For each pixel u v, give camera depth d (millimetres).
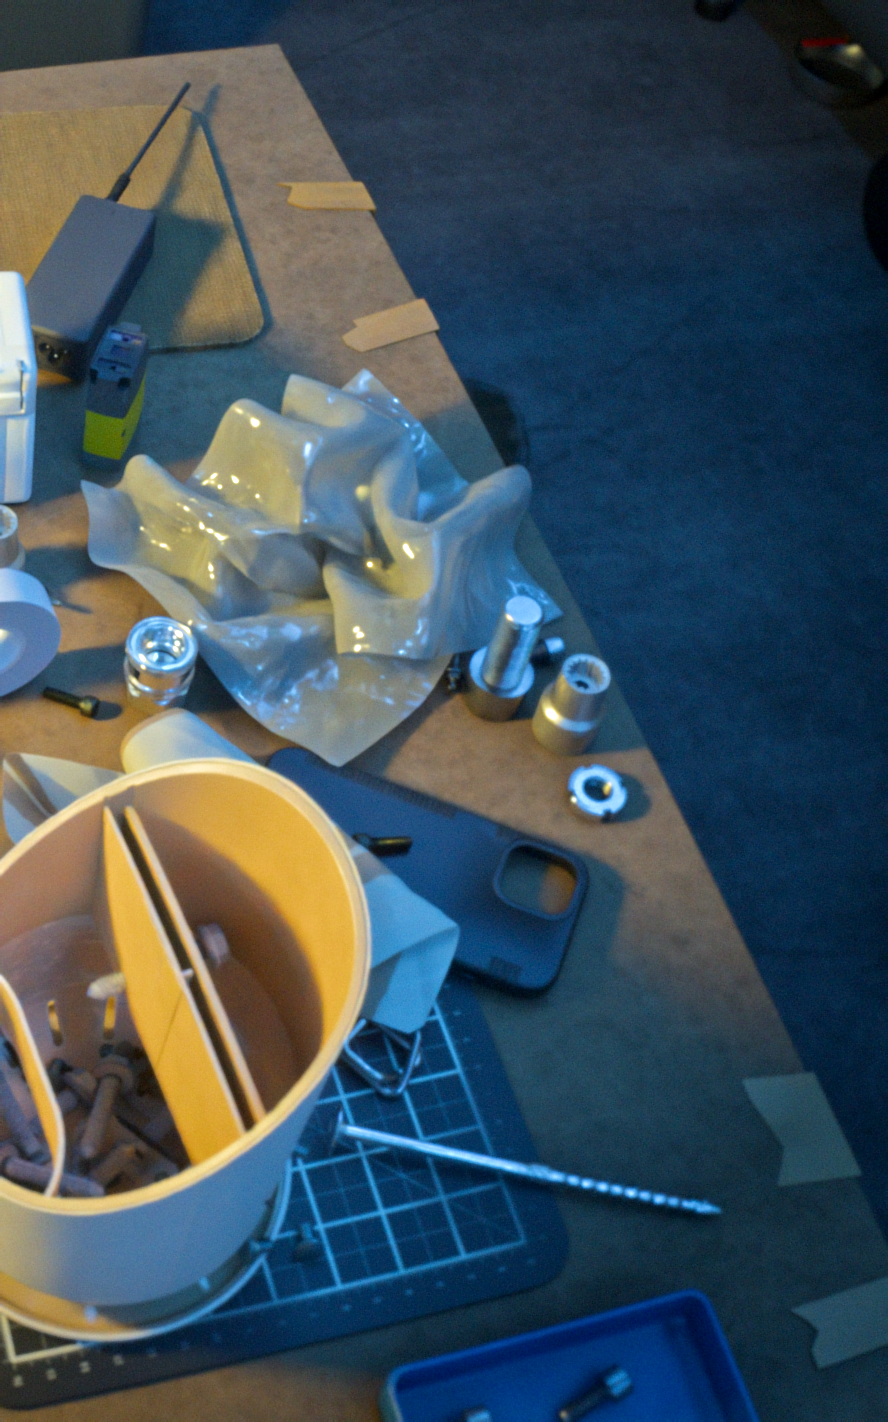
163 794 655
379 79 2654
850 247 2442
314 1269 707
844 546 2090
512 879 828
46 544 952
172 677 859
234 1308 697
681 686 1956
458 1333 692
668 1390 673
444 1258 710
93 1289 658
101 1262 633
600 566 2064
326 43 2710
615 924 812
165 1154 711
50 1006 774
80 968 744
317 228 1119
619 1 2814
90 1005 762
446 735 879
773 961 1739
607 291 2367
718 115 2628
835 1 2437
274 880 652
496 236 2432
